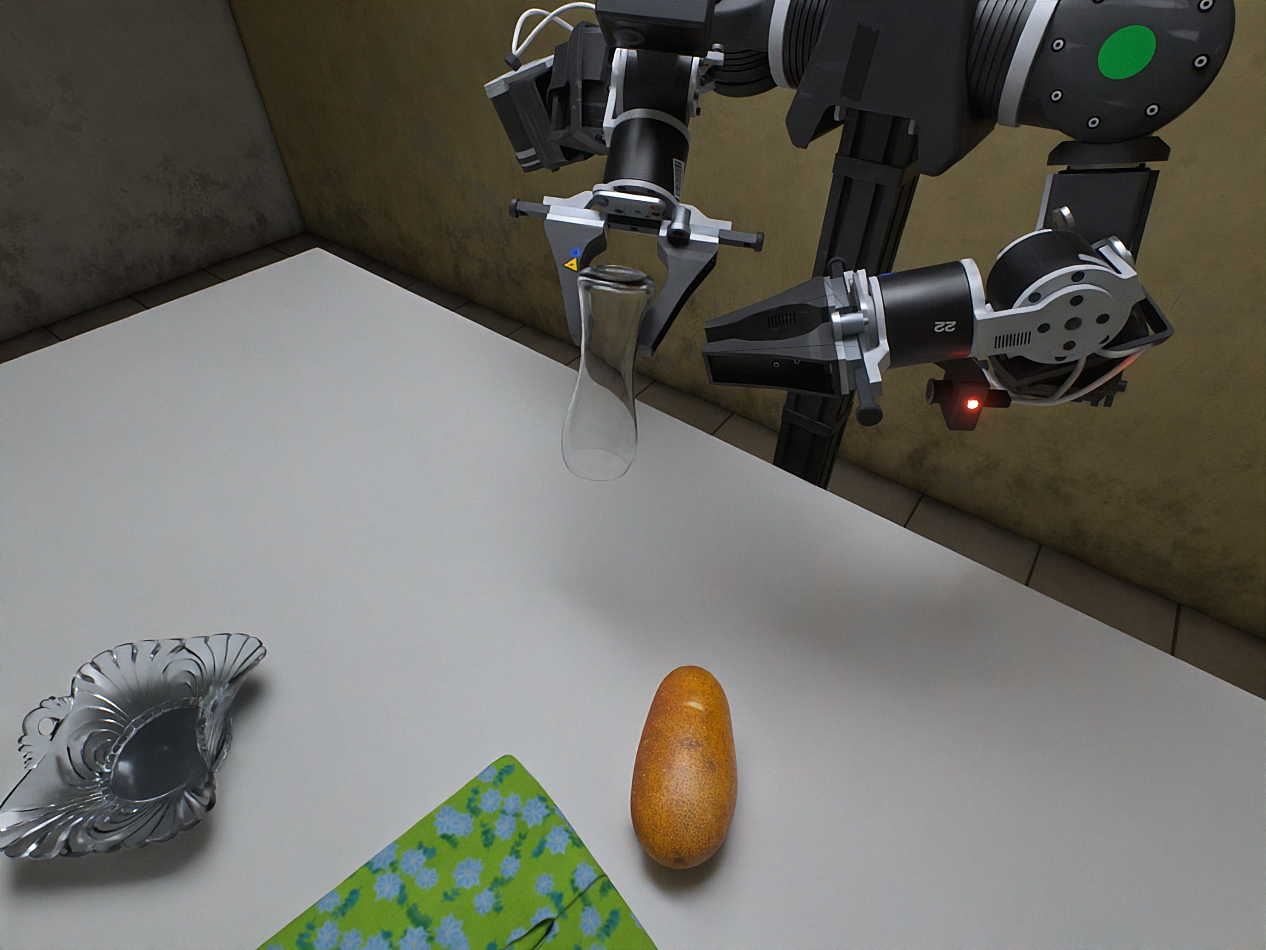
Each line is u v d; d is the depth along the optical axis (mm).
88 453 710
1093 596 1533
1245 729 485
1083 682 513
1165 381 1292
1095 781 457
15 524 633
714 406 2075
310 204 2923
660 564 599
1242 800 448
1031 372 424
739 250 1717
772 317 420
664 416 762
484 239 2322
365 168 2524
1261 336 1165
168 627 547
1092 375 492
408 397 788
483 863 410
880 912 399
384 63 2146
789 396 758
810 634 544
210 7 2438
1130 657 529
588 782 455
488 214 2238
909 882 411
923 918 396
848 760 467
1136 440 1383
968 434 1607
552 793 449
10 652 529
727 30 556
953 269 361
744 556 606
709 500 660
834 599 571
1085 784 455
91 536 622
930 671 519
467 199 2261
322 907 390
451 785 453
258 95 2686
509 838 420
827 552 610
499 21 1784
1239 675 1383
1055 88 450
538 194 2045
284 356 854
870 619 556
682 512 648
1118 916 398
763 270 1706
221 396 788
